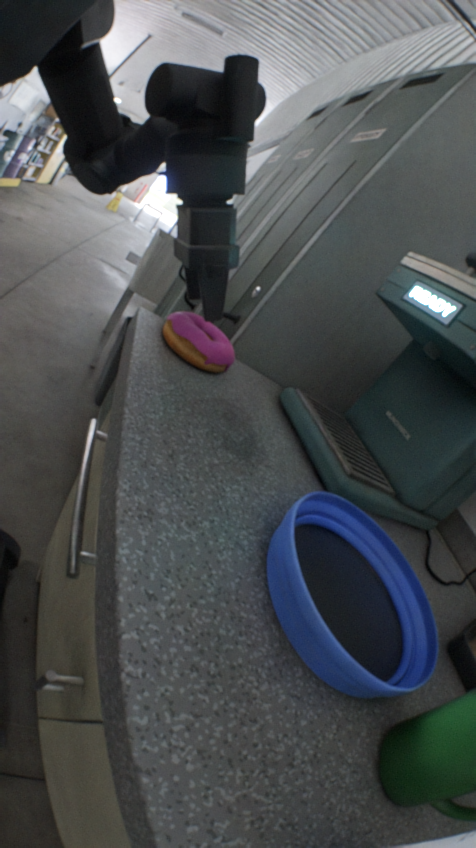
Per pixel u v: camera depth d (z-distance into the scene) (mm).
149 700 96
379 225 441
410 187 399
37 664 497
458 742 83
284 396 463
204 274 308
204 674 120
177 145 228
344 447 389
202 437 278
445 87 281
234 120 199
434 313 308
